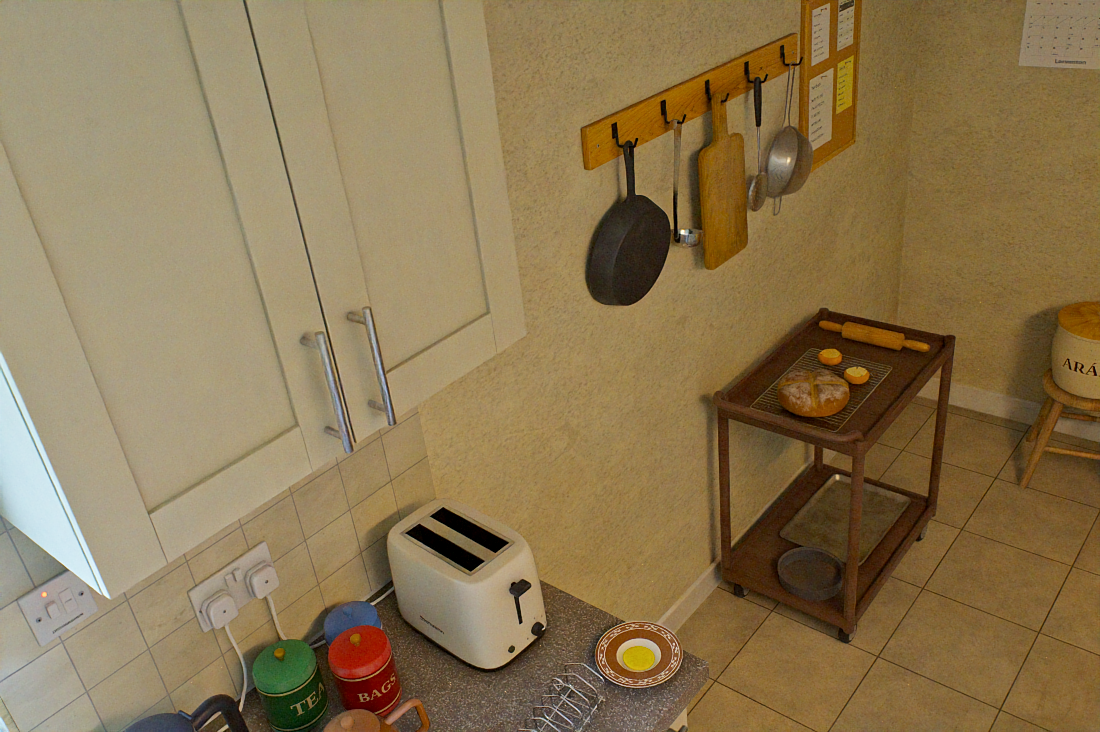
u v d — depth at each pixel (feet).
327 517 5.476
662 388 8.116
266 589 5.115
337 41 3.581
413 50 3.868
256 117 3.369
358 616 5.390
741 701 8.562
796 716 8.356
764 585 9.122
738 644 9.150
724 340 8.772
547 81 6.065
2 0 2.696
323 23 3.516
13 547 4.115
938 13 10.340
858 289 11.014
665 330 7.923
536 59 5.938
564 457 7.235
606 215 6.899
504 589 5.054
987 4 9.991
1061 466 10.946
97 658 4.558
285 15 3.359
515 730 4.887
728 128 7.915
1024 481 10.641
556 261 6.581
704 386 8.690
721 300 8.542
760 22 7.897
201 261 3.369
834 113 9.306
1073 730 7.929
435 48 3.955
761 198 8.216
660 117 7.007
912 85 10.774
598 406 7.424
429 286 4.261
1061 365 10.048
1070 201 10.320
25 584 4.196
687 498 8.970
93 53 2.920
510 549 5.172
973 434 11.668
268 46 3.338
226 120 3.283
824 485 10.370
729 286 8.594
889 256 11.529
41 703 4.392
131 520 3.375
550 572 7.471
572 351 6.982
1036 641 8.783
